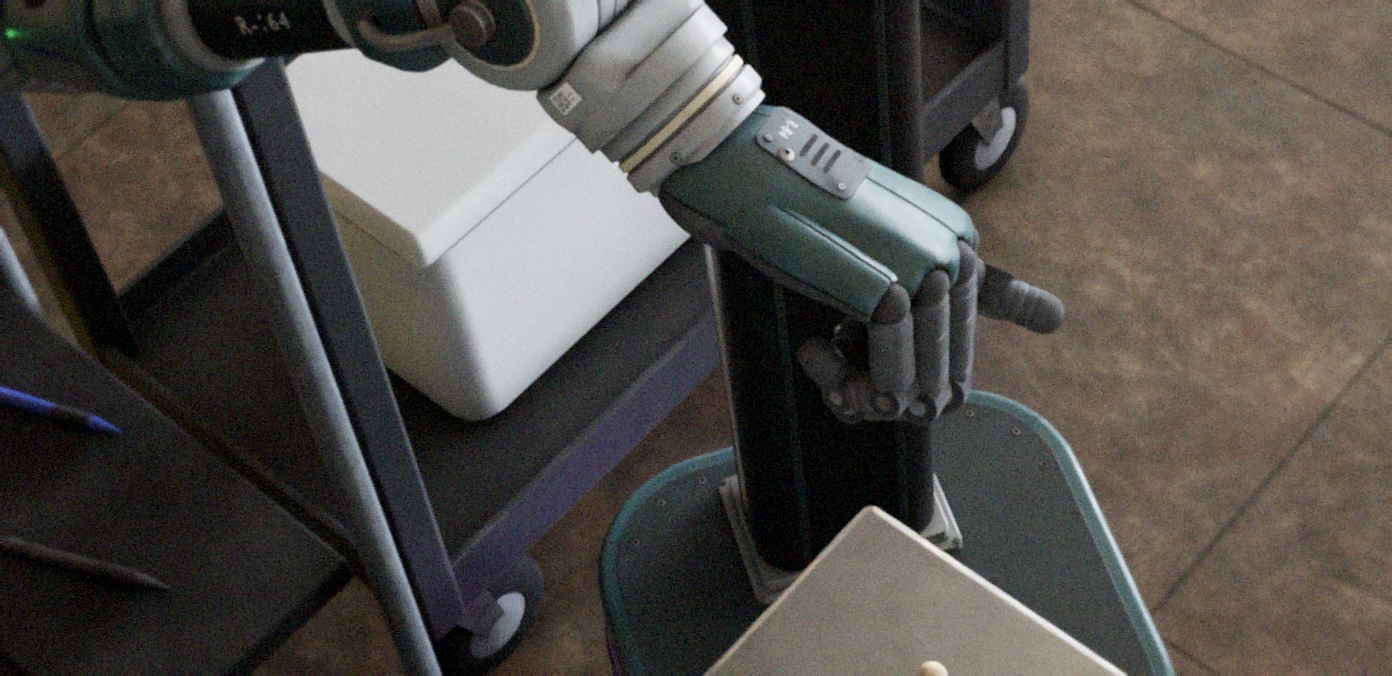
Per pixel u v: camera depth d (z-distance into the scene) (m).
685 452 2.213
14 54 1.000
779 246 0.819
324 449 1.460
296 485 2.004
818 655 1.037
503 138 1.824
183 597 1.568
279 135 1.468
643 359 2.049
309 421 1.439
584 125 0.832
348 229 1.849
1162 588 2.077
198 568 1.580
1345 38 2.448
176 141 2.519
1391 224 2.296
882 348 0.822
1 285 1.776
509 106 1.844
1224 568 2.083
